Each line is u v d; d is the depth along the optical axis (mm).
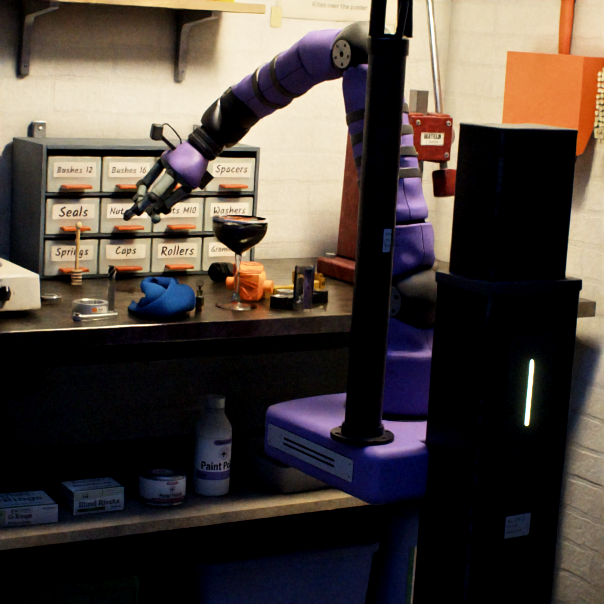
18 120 2846
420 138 2785
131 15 2924
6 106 2829
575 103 2872
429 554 2160
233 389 3186
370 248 2092
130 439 3083
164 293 2443
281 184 3159
